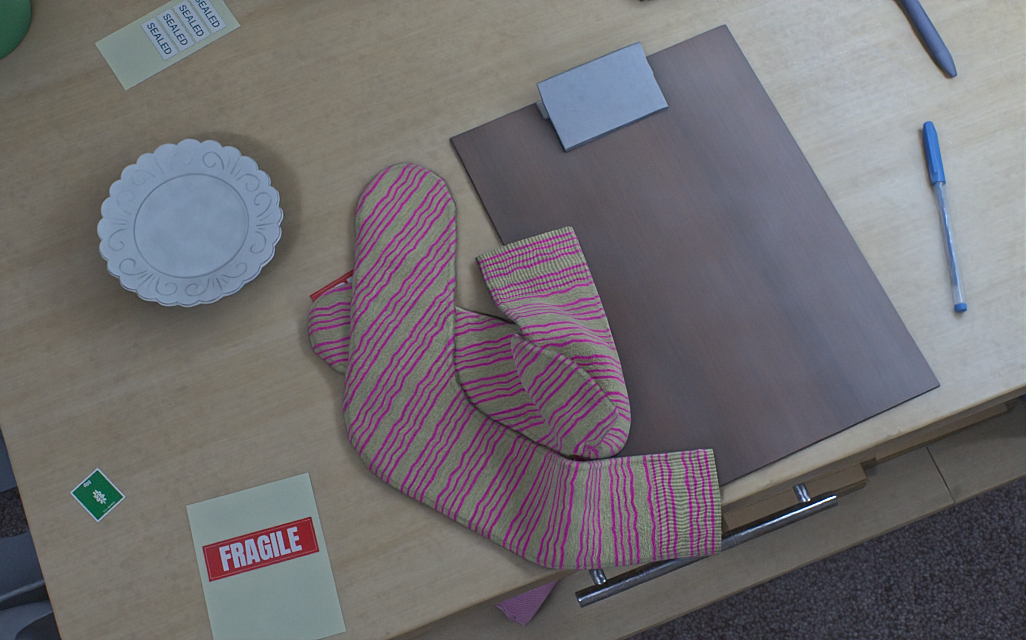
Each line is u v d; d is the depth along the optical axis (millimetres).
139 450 1077
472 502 1052
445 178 1148
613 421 1032
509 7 1201
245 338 1106
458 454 1065
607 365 1068
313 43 1193
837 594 1910
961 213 1128
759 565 1674
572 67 1180
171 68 1188
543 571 1039
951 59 1164
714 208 1131
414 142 1160
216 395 1091
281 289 1119
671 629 1900
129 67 1189
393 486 1061
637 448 1066
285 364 1098
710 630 1898
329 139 1163
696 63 1175
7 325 1114
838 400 1075
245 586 1040
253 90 1180
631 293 1108
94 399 1092
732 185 1137
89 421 1086
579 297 1101
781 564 1673
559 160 1148
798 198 1132
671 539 1045
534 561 1037
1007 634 1887
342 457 1072
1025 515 1941
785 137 1151
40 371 1100
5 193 1153
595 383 1031
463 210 1139
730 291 1107
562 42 1188
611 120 1154
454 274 1116
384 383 1079
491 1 1203
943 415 1073
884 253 1118
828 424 1069
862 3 1195
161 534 1055
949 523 1939
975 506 1946
